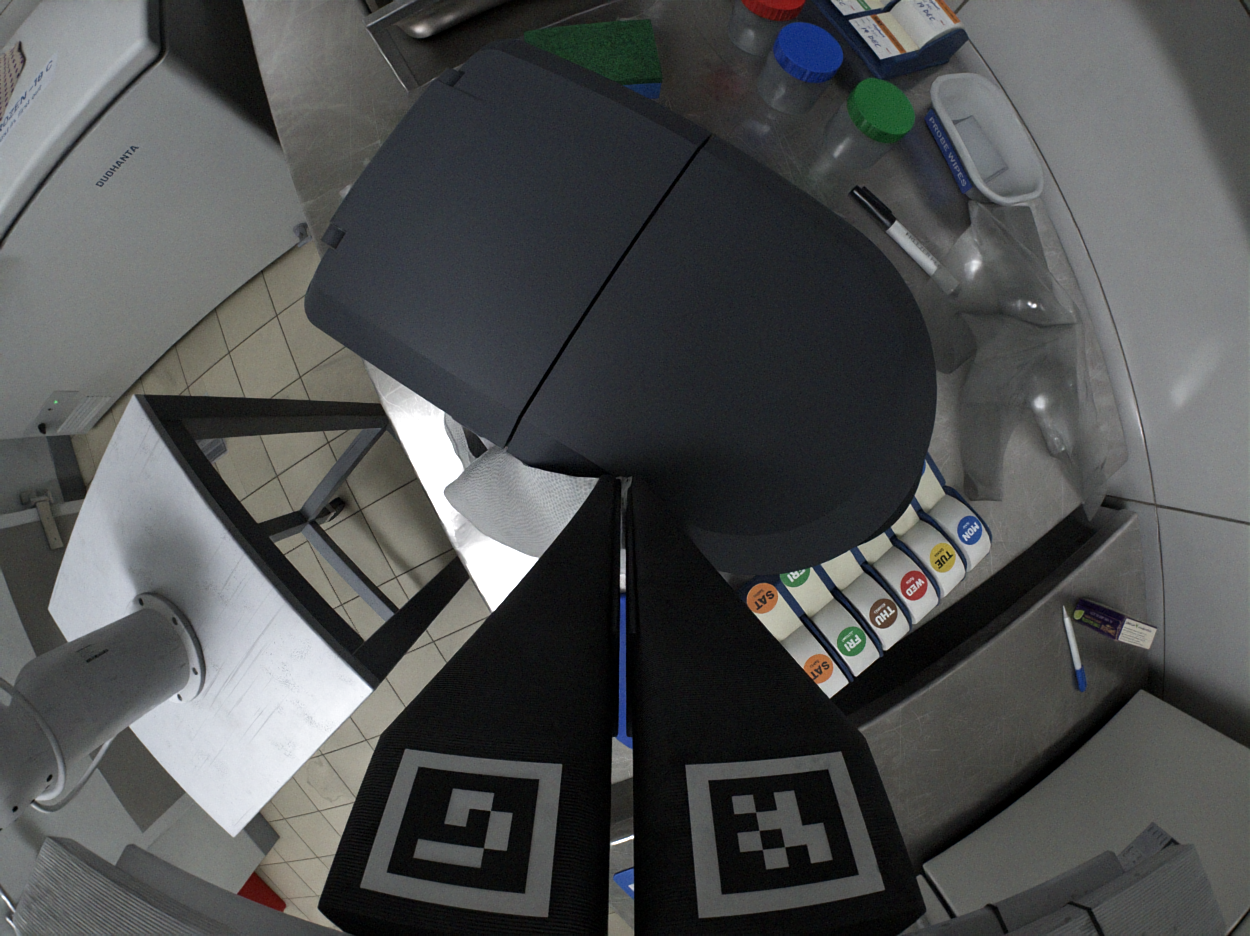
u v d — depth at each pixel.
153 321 1.029
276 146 0.810
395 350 0.159
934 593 0.359
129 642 0.334
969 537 0.355
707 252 0.156
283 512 1.298
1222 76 0.137
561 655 0.065
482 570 0.426
